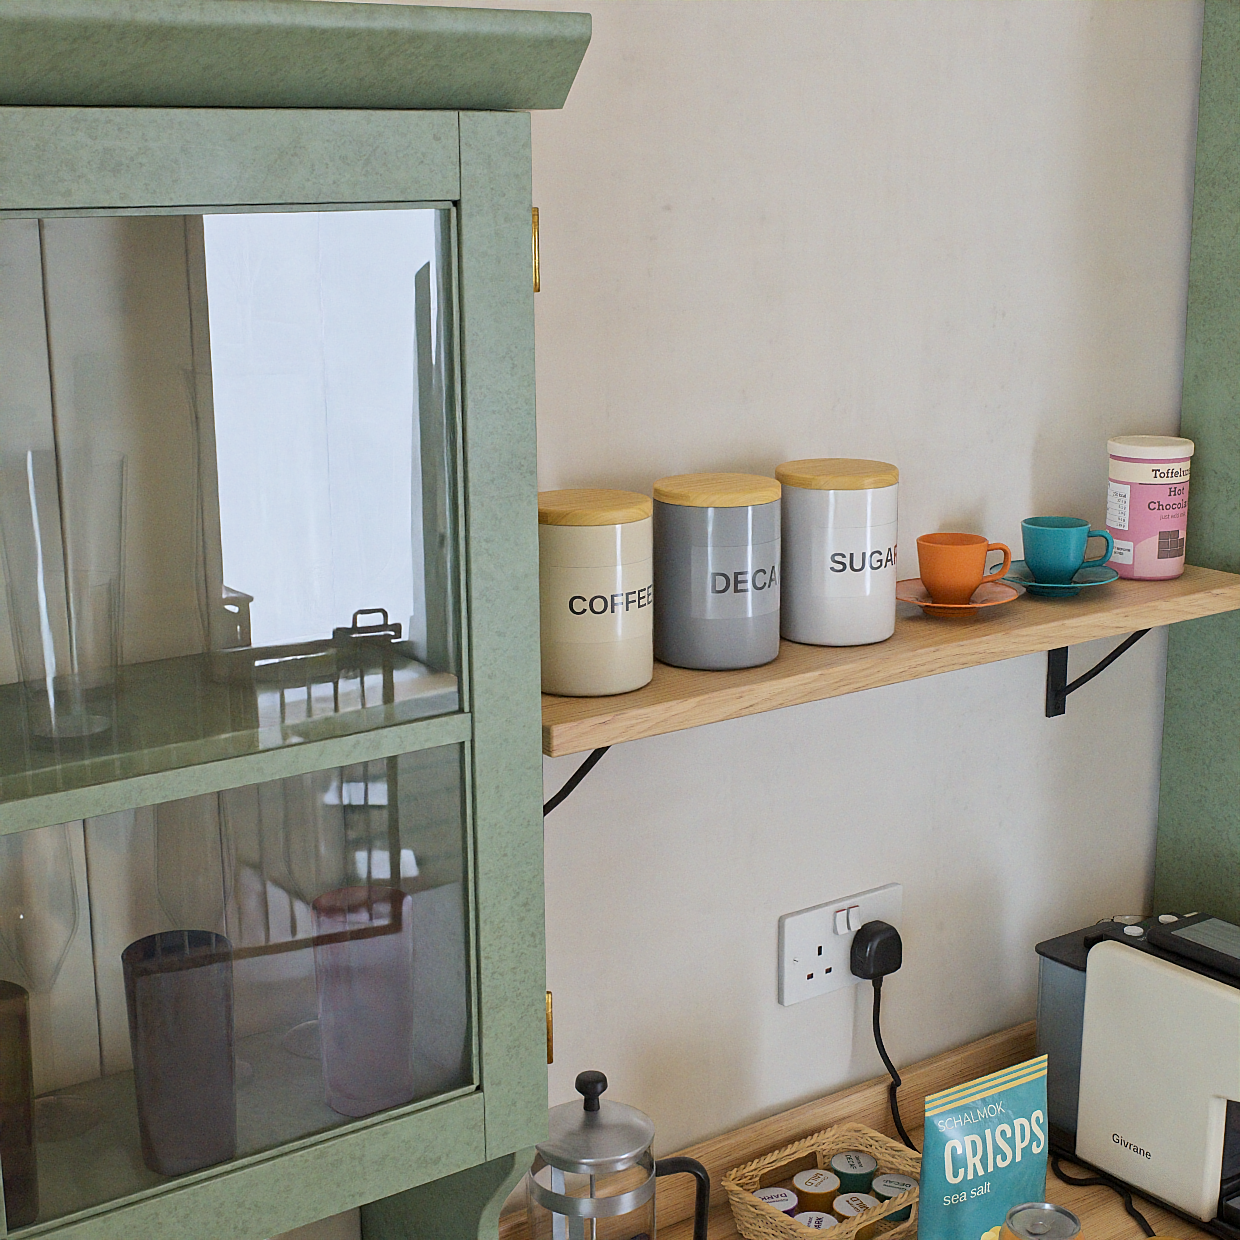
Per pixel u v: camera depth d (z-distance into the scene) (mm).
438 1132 1255
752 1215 1681
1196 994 1670
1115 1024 1748
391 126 1107
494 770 1229
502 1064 1275
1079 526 1785
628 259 1549
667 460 1608
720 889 1730
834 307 1685
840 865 1813
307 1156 1199
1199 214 1906
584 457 1559
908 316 1738
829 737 1774
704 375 1615
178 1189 1153
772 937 1778
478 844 1233
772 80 1601
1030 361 1840
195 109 1038
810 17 1613
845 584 1575
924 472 1784
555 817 1607
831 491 1559
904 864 1863
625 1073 1703
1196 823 2014
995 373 1815
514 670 1224
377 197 1110
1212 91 1874
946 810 1884
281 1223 1197
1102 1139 1778
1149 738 2048
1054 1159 1821
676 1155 1725
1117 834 2046
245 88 1061
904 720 1828
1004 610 1714
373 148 1103
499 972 1260
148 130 1025
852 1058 1869
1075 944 1841
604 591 1427
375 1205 1507
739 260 1615
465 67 1126
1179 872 2041
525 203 1168
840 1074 1864
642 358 1575
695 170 1572
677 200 1567
